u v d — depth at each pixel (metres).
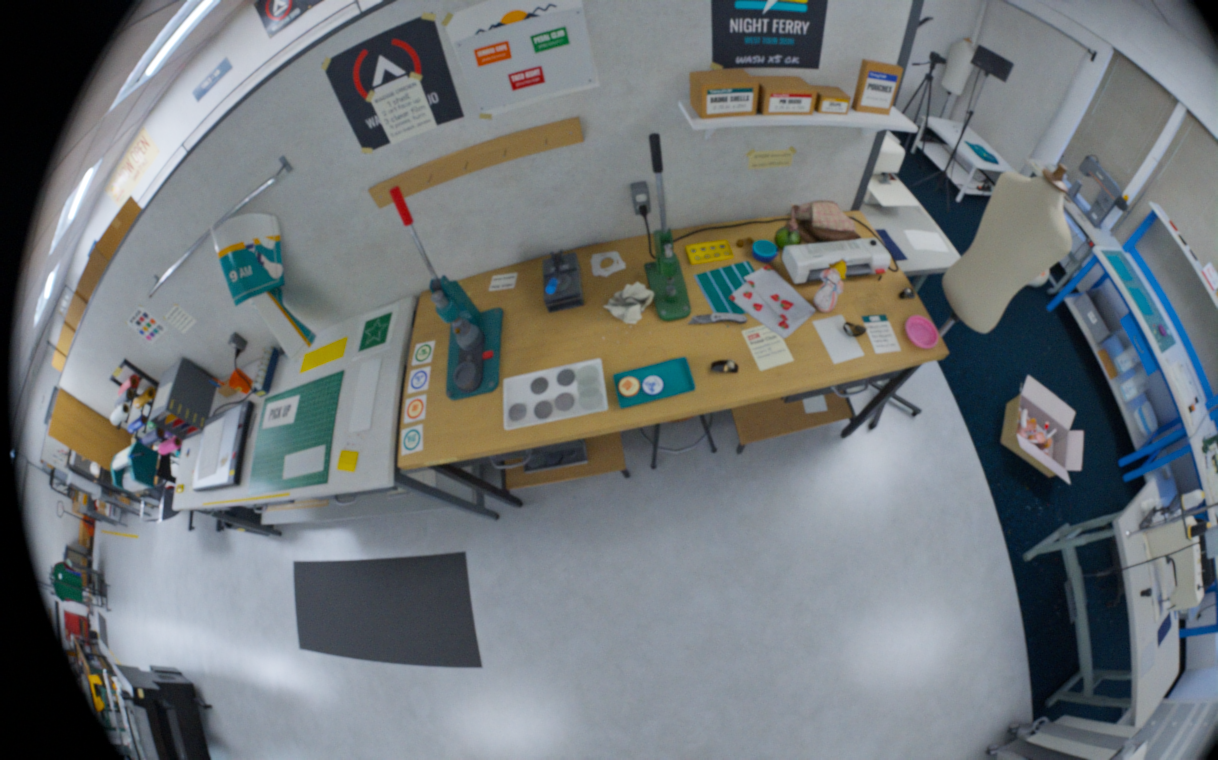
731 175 1.176
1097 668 0.991
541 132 0.894
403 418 1.074
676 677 1.443
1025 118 2.059
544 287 1.180
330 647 1.430
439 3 0.501
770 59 0.808
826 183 1.246
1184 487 1.108
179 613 1.275
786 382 1.058
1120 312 1.772
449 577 1.666
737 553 1.684
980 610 1.399
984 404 1.904
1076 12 0.849
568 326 1.181
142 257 0.502
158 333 0.795
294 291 1.067
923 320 1.105
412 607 1.585
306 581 1.605
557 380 1.092
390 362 1.175
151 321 0.723
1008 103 2.169
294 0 0.996
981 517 1.620
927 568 1.550
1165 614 0.537
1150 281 1.341
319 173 0.749
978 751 1.010
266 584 1.564
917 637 1.402
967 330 2.141
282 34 1.182
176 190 0.458
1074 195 1.759
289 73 0.455
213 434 1.042
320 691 1.285
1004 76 1.522
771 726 1.298
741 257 1.271
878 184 1.530
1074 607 1.203
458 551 1.729
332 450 1.035
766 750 1.241
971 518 1.627
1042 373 1.960
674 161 1.095
